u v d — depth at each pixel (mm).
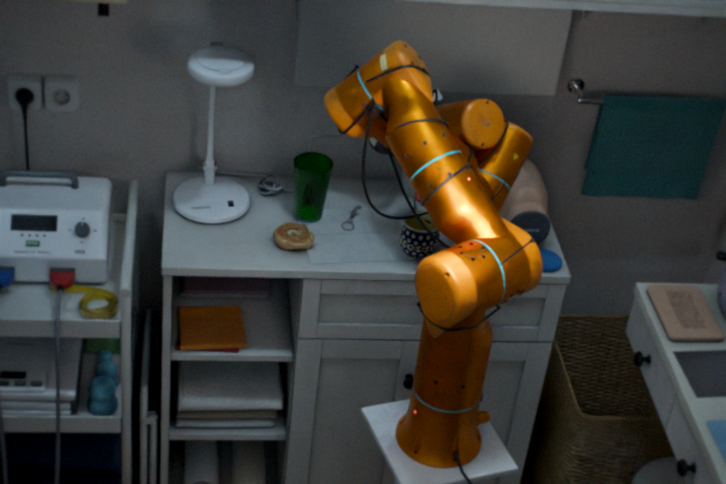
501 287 2187
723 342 2728
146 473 3212
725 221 3386
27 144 3018
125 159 3121
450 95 3107
